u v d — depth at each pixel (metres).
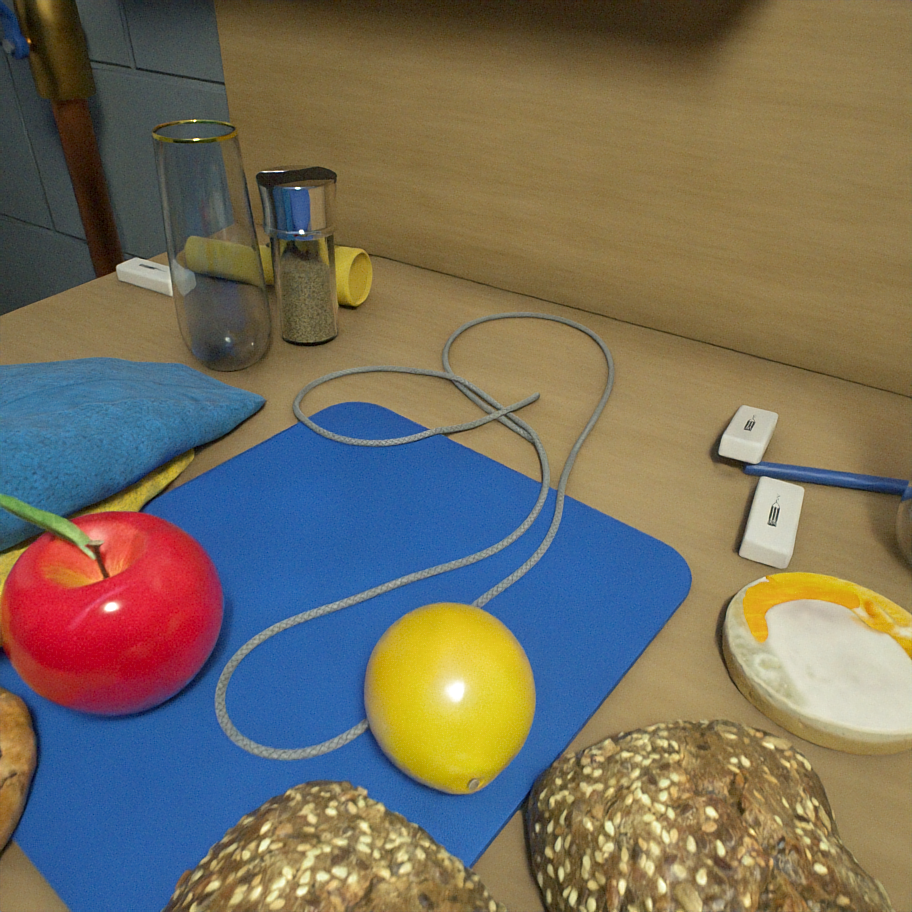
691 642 0.340
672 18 0.478
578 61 0.519
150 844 0.256
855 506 0.423
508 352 0.553
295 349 0.546
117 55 0.748
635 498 0.422
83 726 0.291
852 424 0.491
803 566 0.383
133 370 0.451
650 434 0.474
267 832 0.223
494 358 0.545
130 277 0.619
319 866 0.212
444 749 0.243
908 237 0.473
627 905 0.219
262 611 0.340
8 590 0.260
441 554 0.374
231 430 0.461
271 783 0.275
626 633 0.337
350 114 0.630
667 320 0.581
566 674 0.318
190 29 0.688
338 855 0.215
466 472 0.428
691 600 0.361
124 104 0.777
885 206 0.471
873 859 0.265
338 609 0.341
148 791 0.271
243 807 0.267
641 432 0.475
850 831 0.273
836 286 0.508
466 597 0.351
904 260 0.481
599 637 0.335
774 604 0.342
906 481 0.429
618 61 0.507
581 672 0.319
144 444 0.378
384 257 0.688
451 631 0.256
